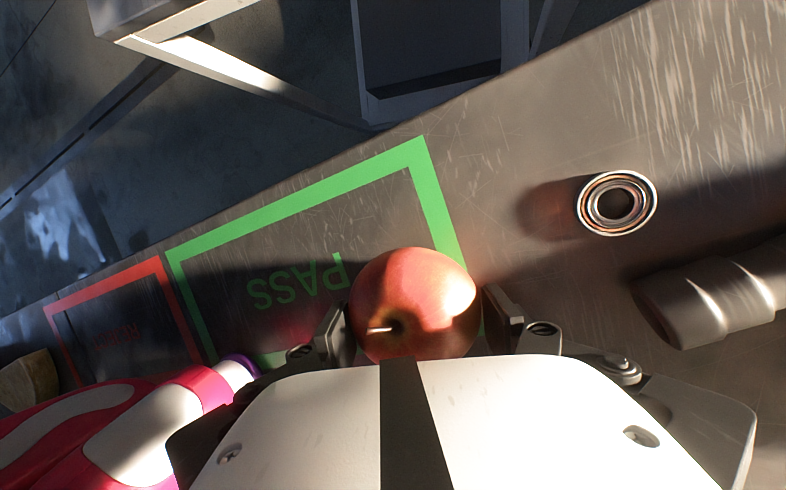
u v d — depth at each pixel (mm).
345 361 142
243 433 72
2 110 1917
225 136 1333
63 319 367
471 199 171
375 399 74
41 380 382
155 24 286
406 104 822
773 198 127
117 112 1547
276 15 1133
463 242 177
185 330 286
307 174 205
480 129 162
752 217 131
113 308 323
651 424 58
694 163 134
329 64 1099
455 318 128
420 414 63
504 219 167
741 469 61
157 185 1552
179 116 1404
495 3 622
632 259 149
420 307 128
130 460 169
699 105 130
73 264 1992
